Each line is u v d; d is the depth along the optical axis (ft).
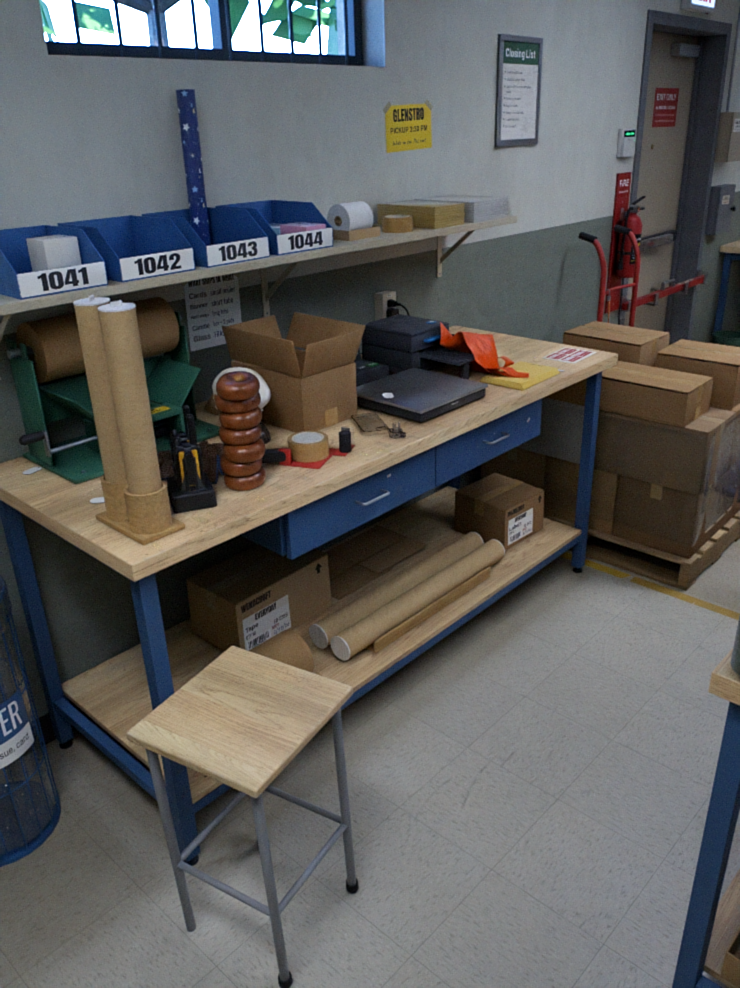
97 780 7.531
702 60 15.189
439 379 8.262
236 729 5.234
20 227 6.506
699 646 9.201
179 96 7.011
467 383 8.115
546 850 6.689
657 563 10.927
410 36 9.072
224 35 7.739
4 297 5.843
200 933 6.071
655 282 16.479
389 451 6.906
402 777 7.480
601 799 7.175
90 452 6.949
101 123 6.765
